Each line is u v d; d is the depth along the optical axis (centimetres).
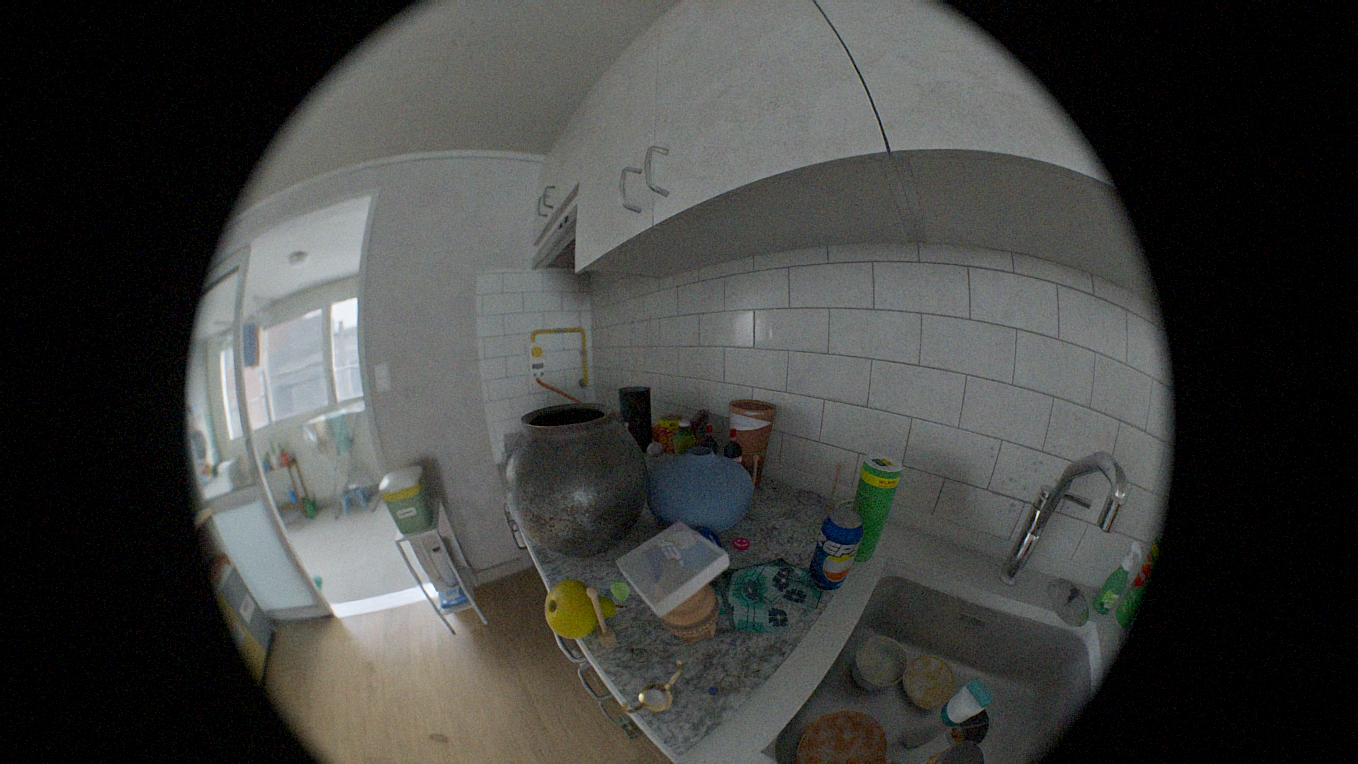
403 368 82.8
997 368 27.4
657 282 92.6
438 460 100.8
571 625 25.2
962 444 35.0
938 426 38.6
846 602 31.5
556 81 44.3
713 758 13.8
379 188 45.0
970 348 31.1
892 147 13.2
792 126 19.5
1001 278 22.3
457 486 108.7
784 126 20.2
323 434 119.9
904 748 13.4
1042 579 16.0
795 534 48.4
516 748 42.1
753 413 59.0
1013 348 23.9
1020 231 12.7
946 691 18.9
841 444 55.9
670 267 75.3
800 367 60.4
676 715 18.8
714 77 22.5
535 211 101.6
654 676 23.6
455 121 44.1
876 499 35.1
